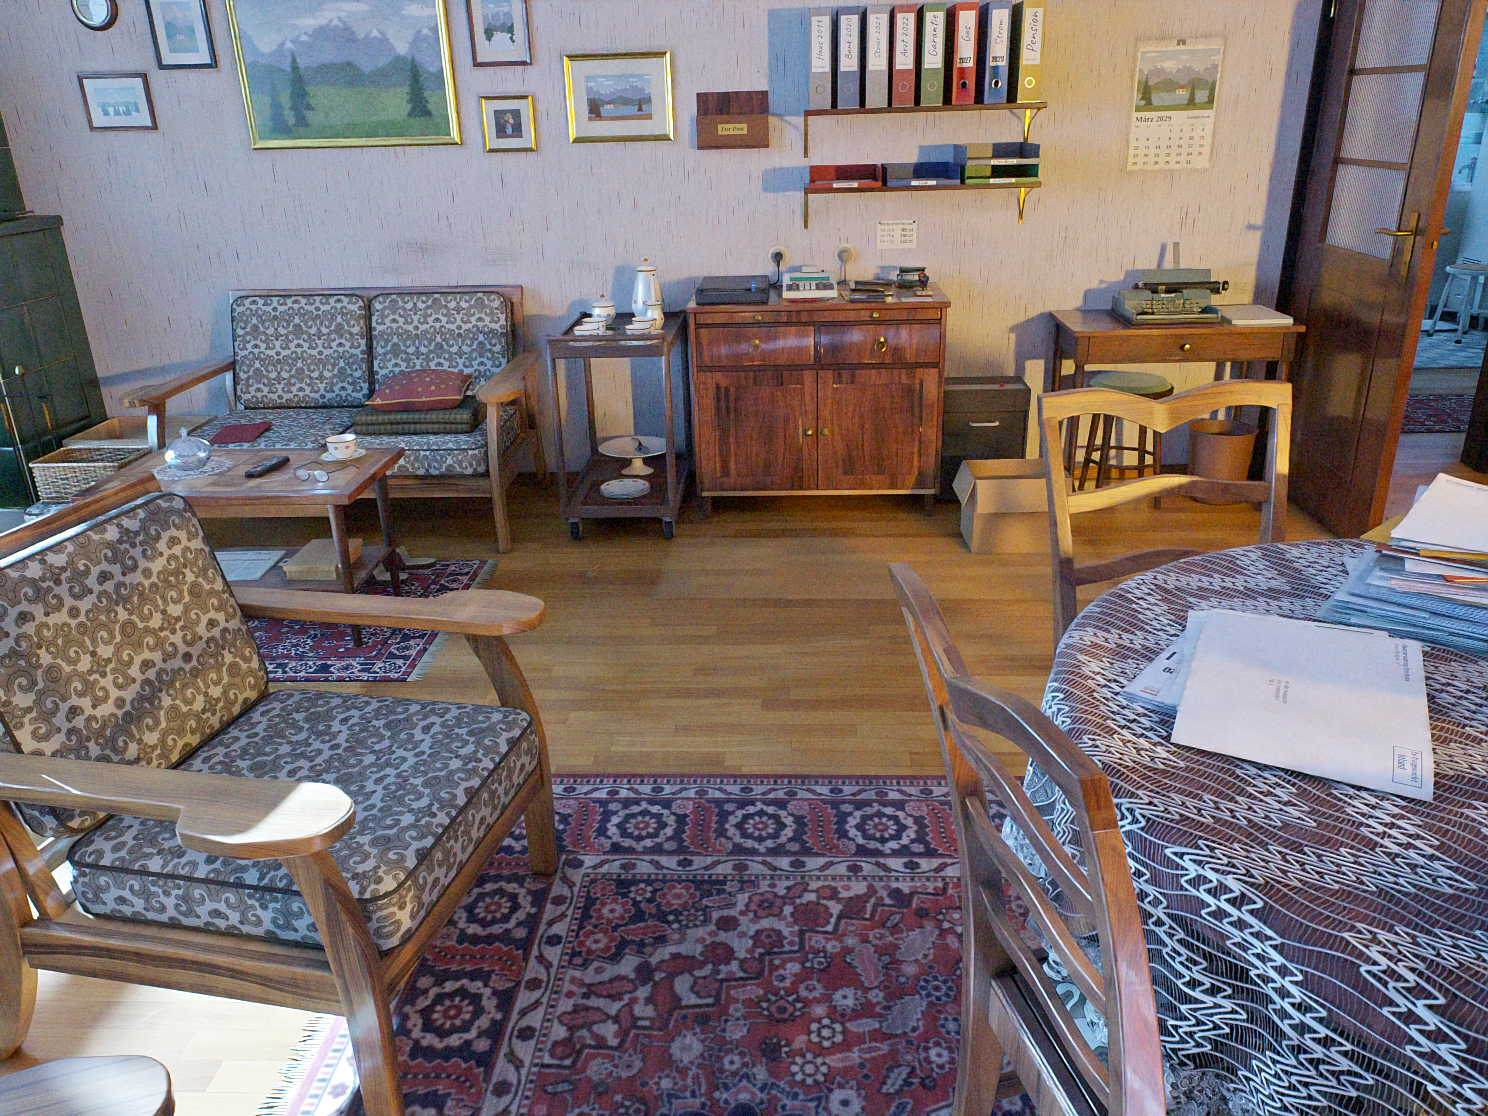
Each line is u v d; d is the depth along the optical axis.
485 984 2.066
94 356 4.752
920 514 4.361
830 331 4.068
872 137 4.271
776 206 4.381
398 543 4.228
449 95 4.281
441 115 4.311
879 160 4.300
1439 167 3.363
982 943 1.355
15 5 4.263
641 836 2.470
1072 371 4.558
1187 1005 1.102
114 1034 1.992
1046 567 3.833
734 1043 1.919
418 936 1.807
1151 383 4.192
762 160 4.322
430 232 4.488
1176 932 1.100
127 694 1.939
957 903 2.236
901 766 2.711
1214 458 4.291
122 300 4.657
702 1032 1.944
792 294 4.147
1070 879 0.962
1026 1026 1.297
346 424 4.275
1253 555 1.774
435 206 4.450
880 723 2.902
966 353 4.554
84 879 1.790
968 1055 1.416
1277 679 1.358
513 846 2.450
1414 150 3.493
